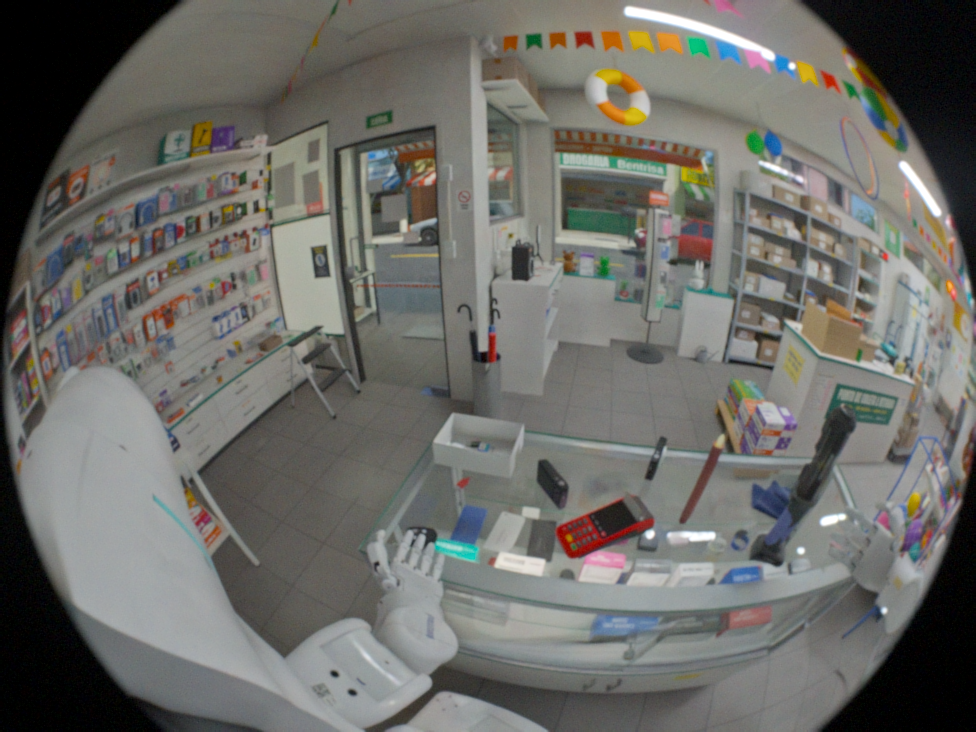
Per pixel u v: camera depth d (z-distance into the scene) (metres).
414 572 0.431
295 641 1.034
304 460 2.202
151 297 1.567
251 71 1.149
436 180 2.119
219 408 2.106
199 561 0.053
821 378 1.560
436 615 0.307
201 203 1.806
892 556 0.097
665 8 0.722
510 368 2.876
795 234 2.388
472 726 0.597
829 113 0.801
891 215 1.460
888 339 2.358
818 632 0.633
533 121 2.956
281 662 0.063
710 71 1.383
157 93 0.543
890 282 1.998
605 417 2.612
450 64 1.636
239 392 2.284
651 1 0.697
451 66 1.644
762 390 2.817
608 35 1.128
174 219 1.586
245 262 2.500
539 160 3.335
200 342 2.159
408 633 0.251
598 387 2.998
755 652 0.539
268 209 2.397
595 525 0.581
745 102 1.685
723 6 0.356
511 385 2.947
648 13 0.846
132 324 1.392
